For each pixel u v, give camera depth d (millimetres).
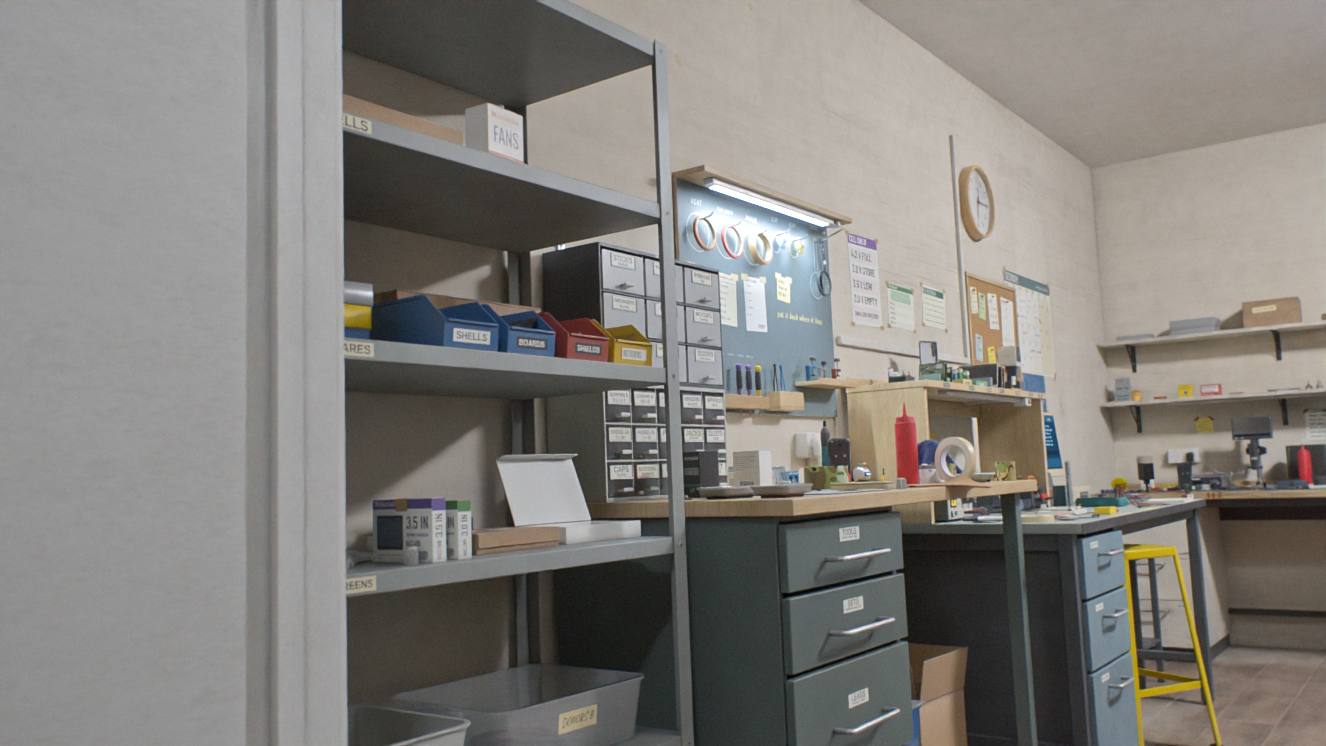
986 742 2986
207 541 915
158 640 878
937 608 3120
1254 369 5390
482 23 1805
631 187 2563
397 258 1974
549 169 2333
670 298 1940
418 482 1965
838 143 3468
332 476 1069
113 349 875
